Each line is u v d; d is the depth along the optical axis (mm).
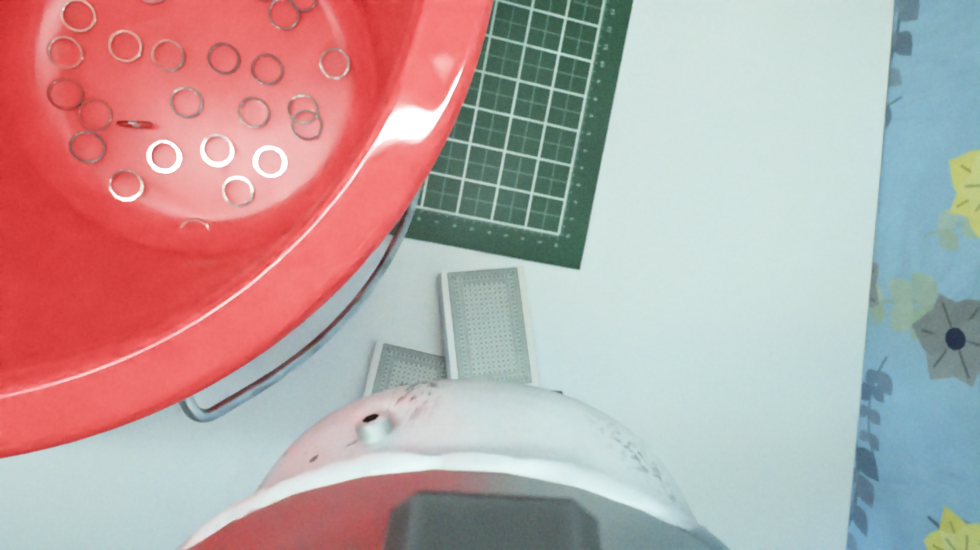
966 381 413
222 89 398
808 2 468
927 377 444
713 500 493
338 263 159
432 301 441
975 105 411
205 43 394
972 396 409
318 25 405
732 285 479
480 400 96
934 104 443
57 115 383
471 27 160
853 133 484
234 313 156
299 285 158
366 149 158
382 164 159
